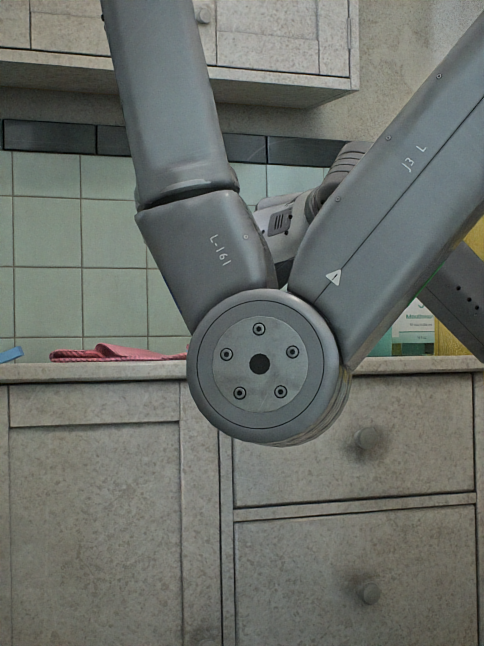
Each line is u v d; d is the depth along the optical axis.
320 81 2.044
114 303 2.059
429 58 2.336
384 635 1.838
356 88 2.070
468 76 0.924
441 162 0.919
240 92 2.071
